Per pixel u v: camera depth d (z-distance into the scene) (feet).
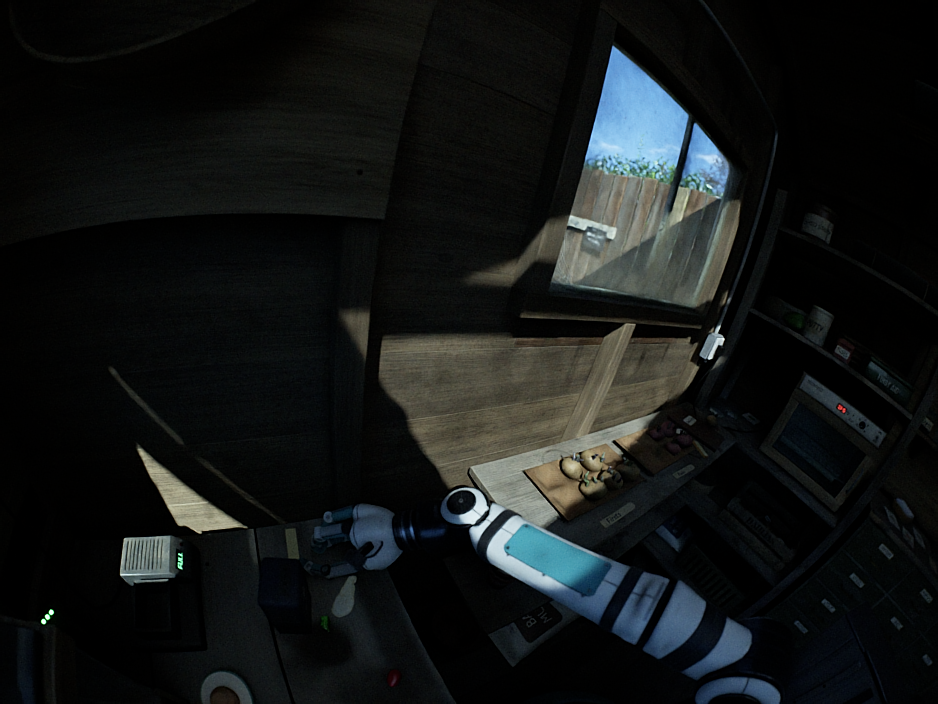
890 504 2.097
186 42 0.377
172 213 0.746
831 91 1.530
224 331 1.199
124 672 0.533
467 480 2.606
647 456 2.709
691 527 5.197
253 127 0.752
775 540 3.038
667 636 0.729
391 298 1.537
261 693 0.808
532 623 3.499
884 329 2.469
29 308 0.569
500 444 2.565
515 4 0.959
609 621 0.863
